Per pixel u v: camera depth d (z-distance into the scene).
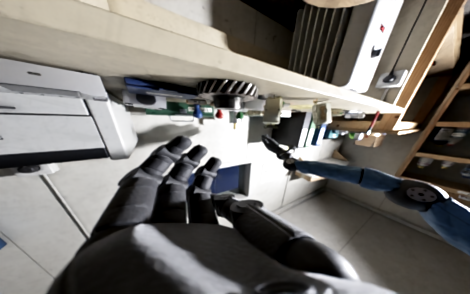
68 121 0.244
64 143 0.252
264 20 0.722
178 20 0.508
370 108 0.497
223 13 0.615
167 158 0.089
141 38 0.106
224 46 0.623
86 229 0.667
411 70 0.594
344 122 0.925
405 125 0.884
